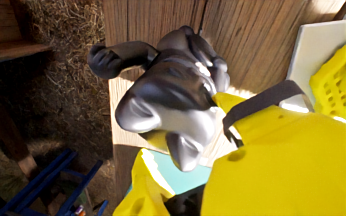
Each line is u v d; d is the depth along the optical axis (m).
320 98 0.161
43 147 2.173
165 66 0.100
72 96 1.522
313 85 0.162
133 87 0.089
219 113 0.228
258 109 0.053
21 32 1.270
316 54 0.155
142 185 0.051
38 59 1.377
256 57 0.178
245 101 0.061
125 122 0.078
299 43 0.154
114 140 0.318
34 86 1.571
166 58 0.121
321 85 0.153
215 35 0.176
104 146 1.837
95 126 1.682
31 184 1.602
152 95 0.084
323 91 0.155
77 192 1.641
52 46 1.273
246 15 0.160
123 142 0.315
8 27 1.150
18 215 1.379
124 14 0.187
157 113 0.089
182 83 0.087
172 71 0.090
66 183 1.832
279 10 0.152
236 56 0.183
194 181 0.261
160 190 0.058
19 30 1.223
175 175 0.264
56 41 1.240
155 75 0.086
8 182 2.911
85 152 2.000
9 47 1.075
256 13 0.157
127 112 0.080
